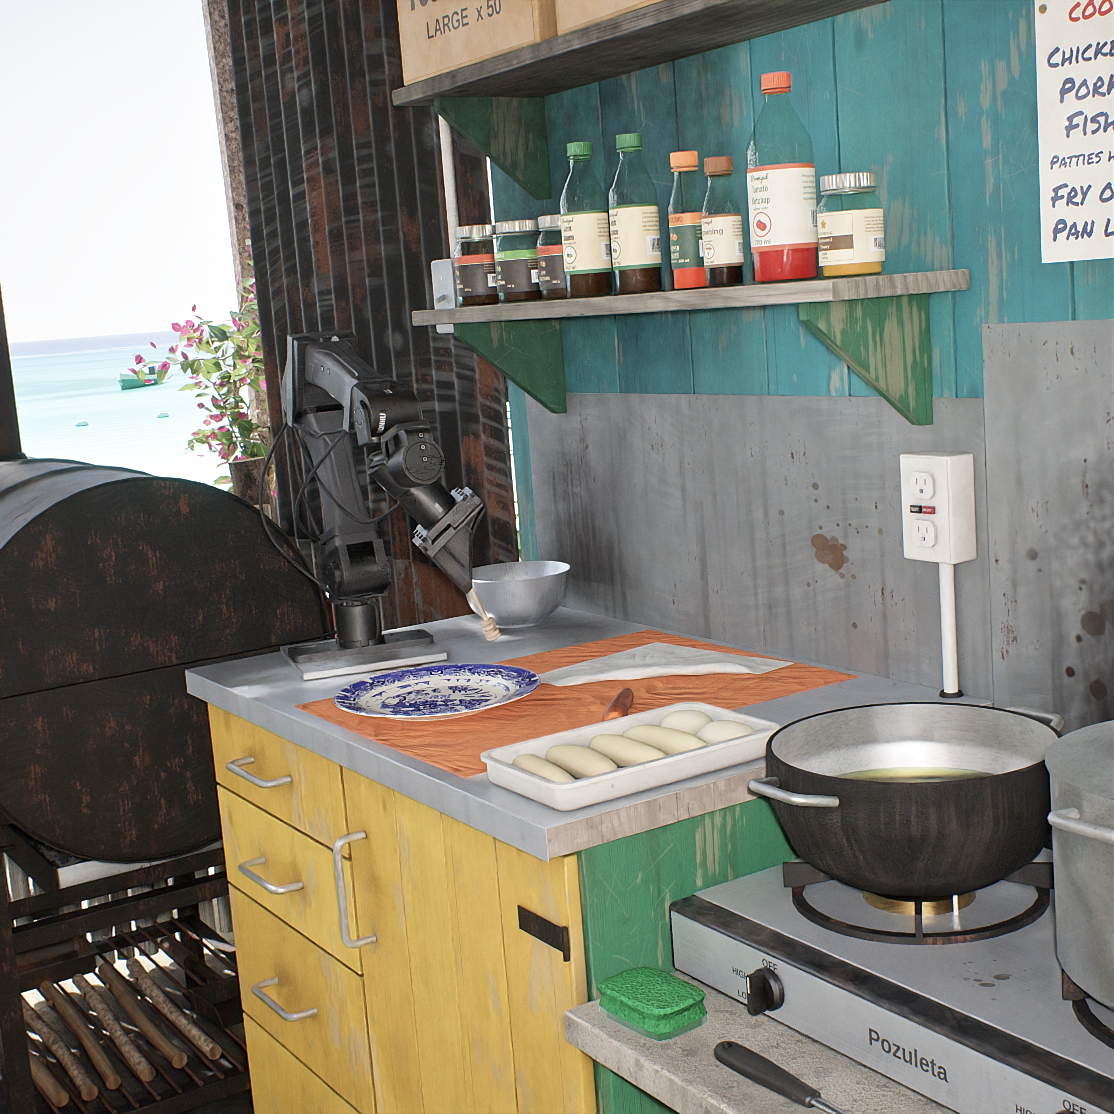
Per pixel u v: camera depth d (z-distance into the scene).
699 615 2.235
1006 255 1.688
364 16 2.806
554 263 2.189
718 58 2.028
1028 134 1.640
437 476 1.990
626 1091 1.543
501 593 2.354
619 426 2.330
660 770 1.570
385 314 2.940
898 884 1.384
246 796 2.212
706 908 1.507
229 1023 2.680
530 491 2.575
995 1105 1.194
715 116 2.050
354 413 2.059
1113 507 1.617
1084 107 1.573
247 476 3.551
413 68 2.273
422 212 2.735
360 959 1.964
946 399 1.786
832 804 1.367
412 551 2.960
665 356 2.217
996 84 1.665
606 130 2.254
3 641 2.273
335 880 1.986
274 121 3.202
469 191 2.602
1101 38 1.545
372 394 2.041
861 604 1.953
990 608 1.778
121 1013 3.248
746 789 1.611
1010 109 1.655
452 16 2.167
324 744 1.894
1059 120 1.600
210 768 2.460
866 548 1.931
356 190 2.966
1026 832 1.375
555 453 2.488
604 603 2.435
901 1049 1.274
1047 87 1.606
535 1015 1.600
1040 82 1.613
